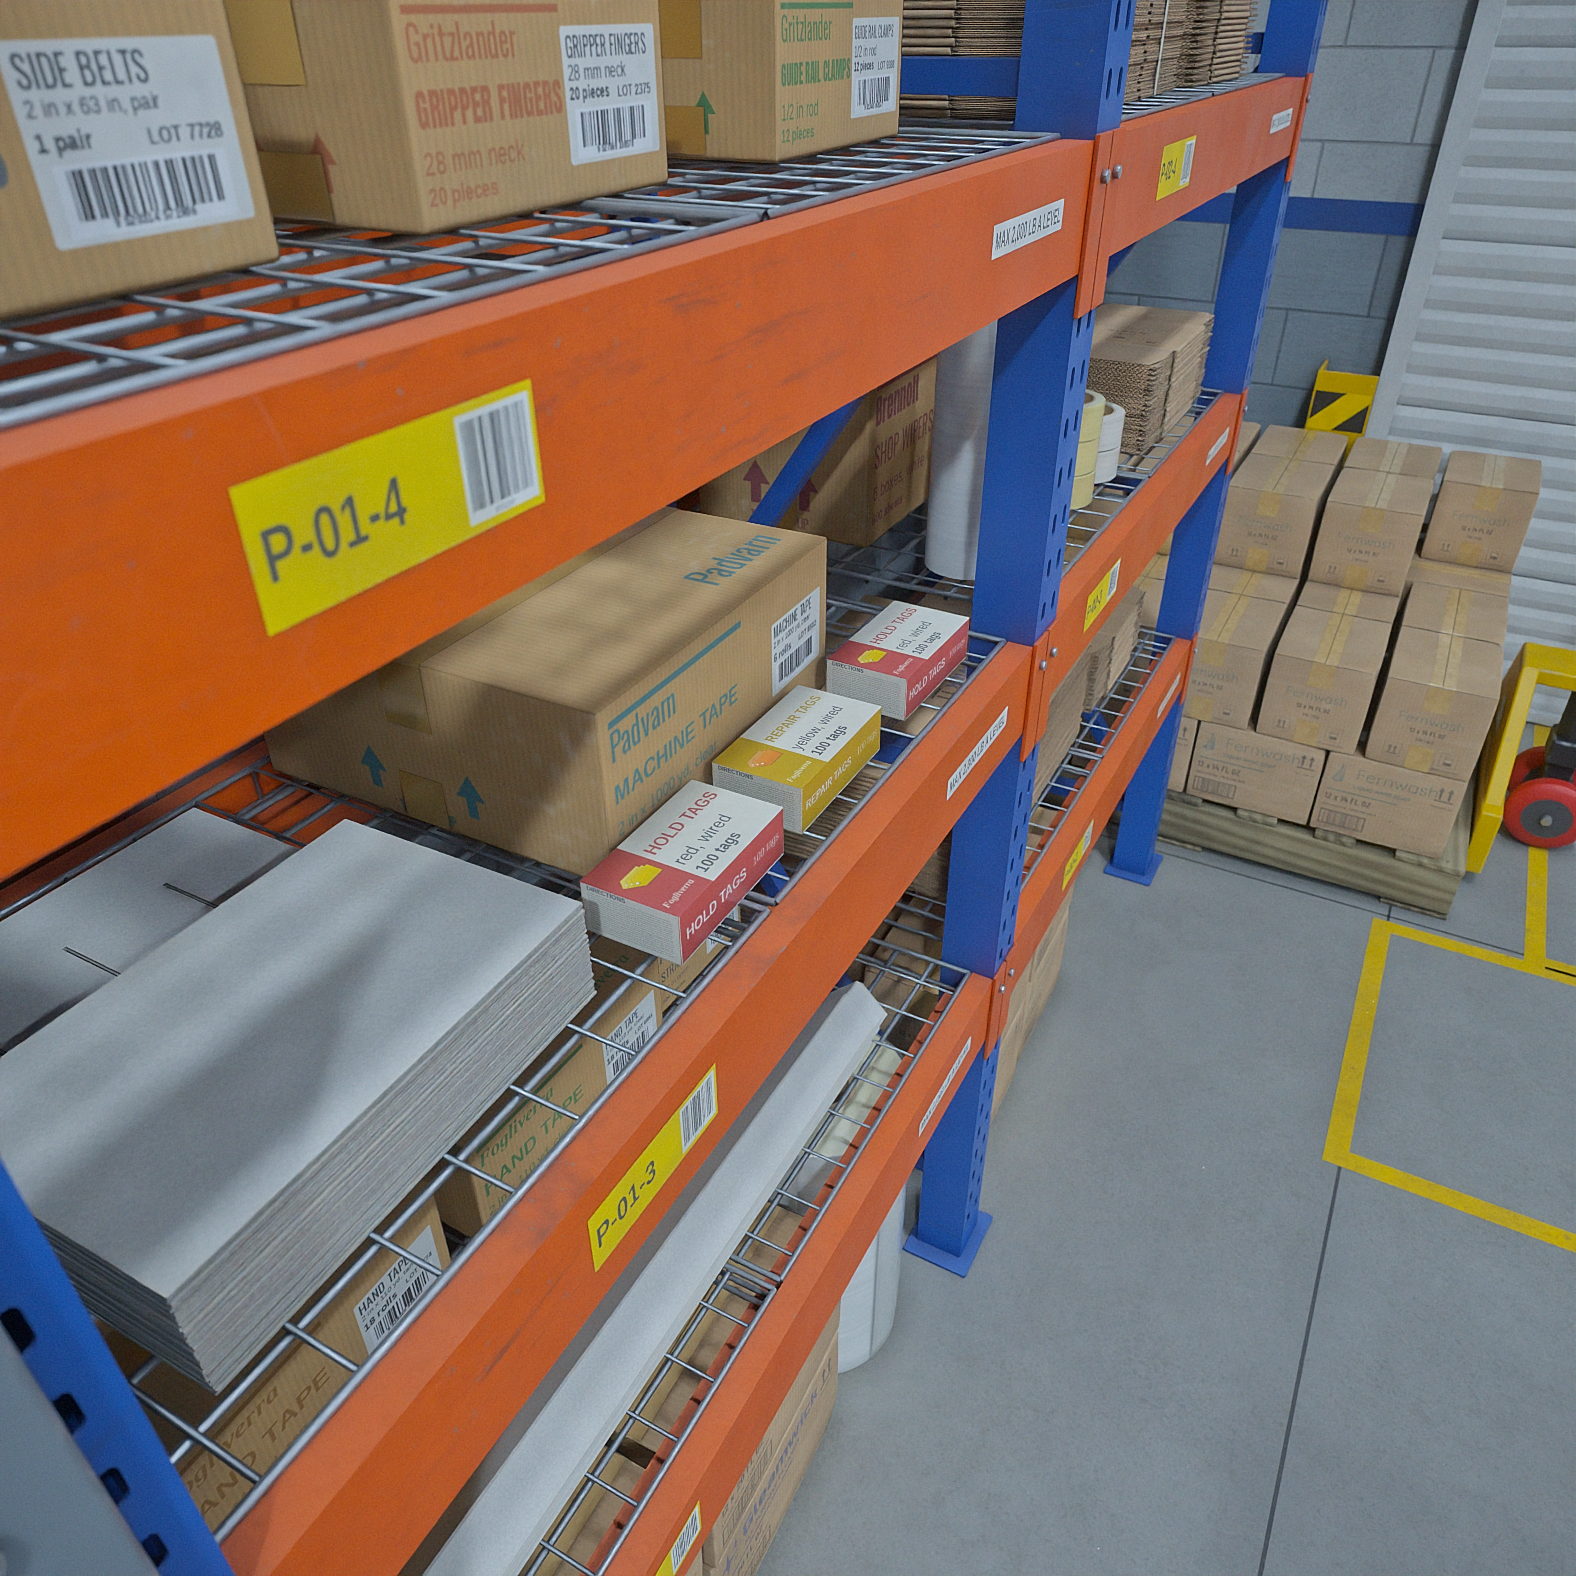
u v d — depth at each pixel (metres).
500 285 0.502
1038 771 1.900
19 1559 0.399
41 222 0.449
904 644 1.217
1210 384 2.186
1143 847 2.743
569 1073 1.297
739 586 1.056
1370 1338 1.823
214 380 0.389
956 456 1.389
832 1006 1.464
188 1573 0.496
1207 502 2.292
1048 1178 2.075
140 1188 0.614
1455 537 2.916
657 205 0.689
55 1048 0.697
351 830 0.879
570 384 0.511
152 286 0.495
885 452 1.528
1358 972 2.510
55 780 0.353
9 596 0.327
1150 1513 1.614
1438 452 3.038
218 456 0.372
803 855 1.818
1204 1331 1.834
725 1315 1.189
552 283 0.522
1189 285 3.325
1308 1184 2.061
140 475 0.351
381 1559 0.626
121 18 0.456
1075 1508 1.620
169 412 0.359
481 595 0.497
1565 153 2.761
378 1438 0.596
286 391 0.388
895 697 1.173
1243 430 3.204
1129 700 2.233
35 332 0.822
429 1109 0.710
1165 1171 2.086
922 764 1.121
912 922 2.027
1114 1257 1.944
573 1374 1.067
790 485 1.402
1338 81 2.939
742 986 0.869
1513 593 3.240
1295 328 3.250
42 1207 0.604
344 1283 0.672
